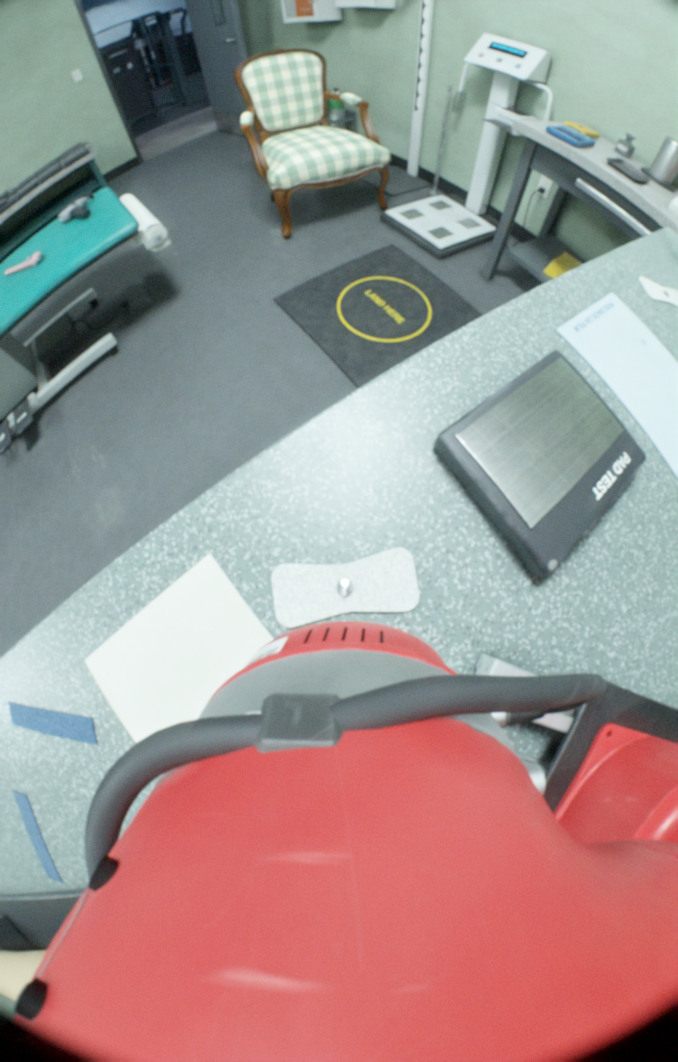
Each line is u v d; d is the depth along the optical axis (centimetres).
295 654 7.0
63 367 145.4
